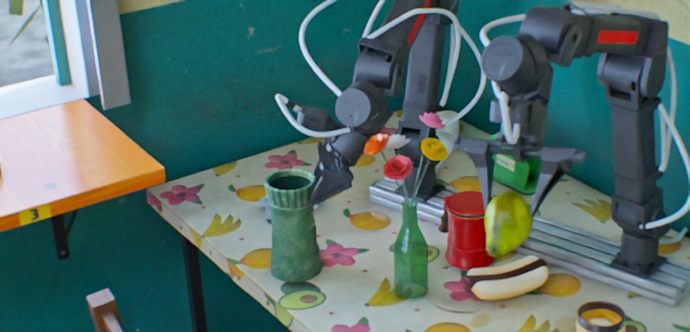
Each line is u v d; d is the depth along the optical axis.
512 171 2.297
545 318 1.903
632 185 1.864
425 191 2.218
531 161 2.317
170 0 2.320
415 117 2.159
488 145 1.556
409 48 2.011
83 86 2.302
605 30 1.634
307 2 2.497
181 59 2.381
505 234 1.509
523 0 2.357
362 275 2.043
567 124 2.346
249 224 2.222
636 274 1.964
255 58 2.476
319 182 1.952
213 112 2.467
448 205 2.016
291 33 2.503
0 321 2.369
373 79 1.949
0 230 1.877
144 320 2.561
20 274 2.355
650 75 1.735
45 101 2.283
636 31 1.700
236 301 2.681
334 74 2.604
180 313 2.607
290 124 2.587
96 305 1.736
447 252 2.055
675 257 2.056
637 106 1.764
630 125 1.801
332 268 2.068
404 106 2.164
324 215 2.242
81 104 2.263
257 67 2.487
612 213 1.923
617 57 1.769
